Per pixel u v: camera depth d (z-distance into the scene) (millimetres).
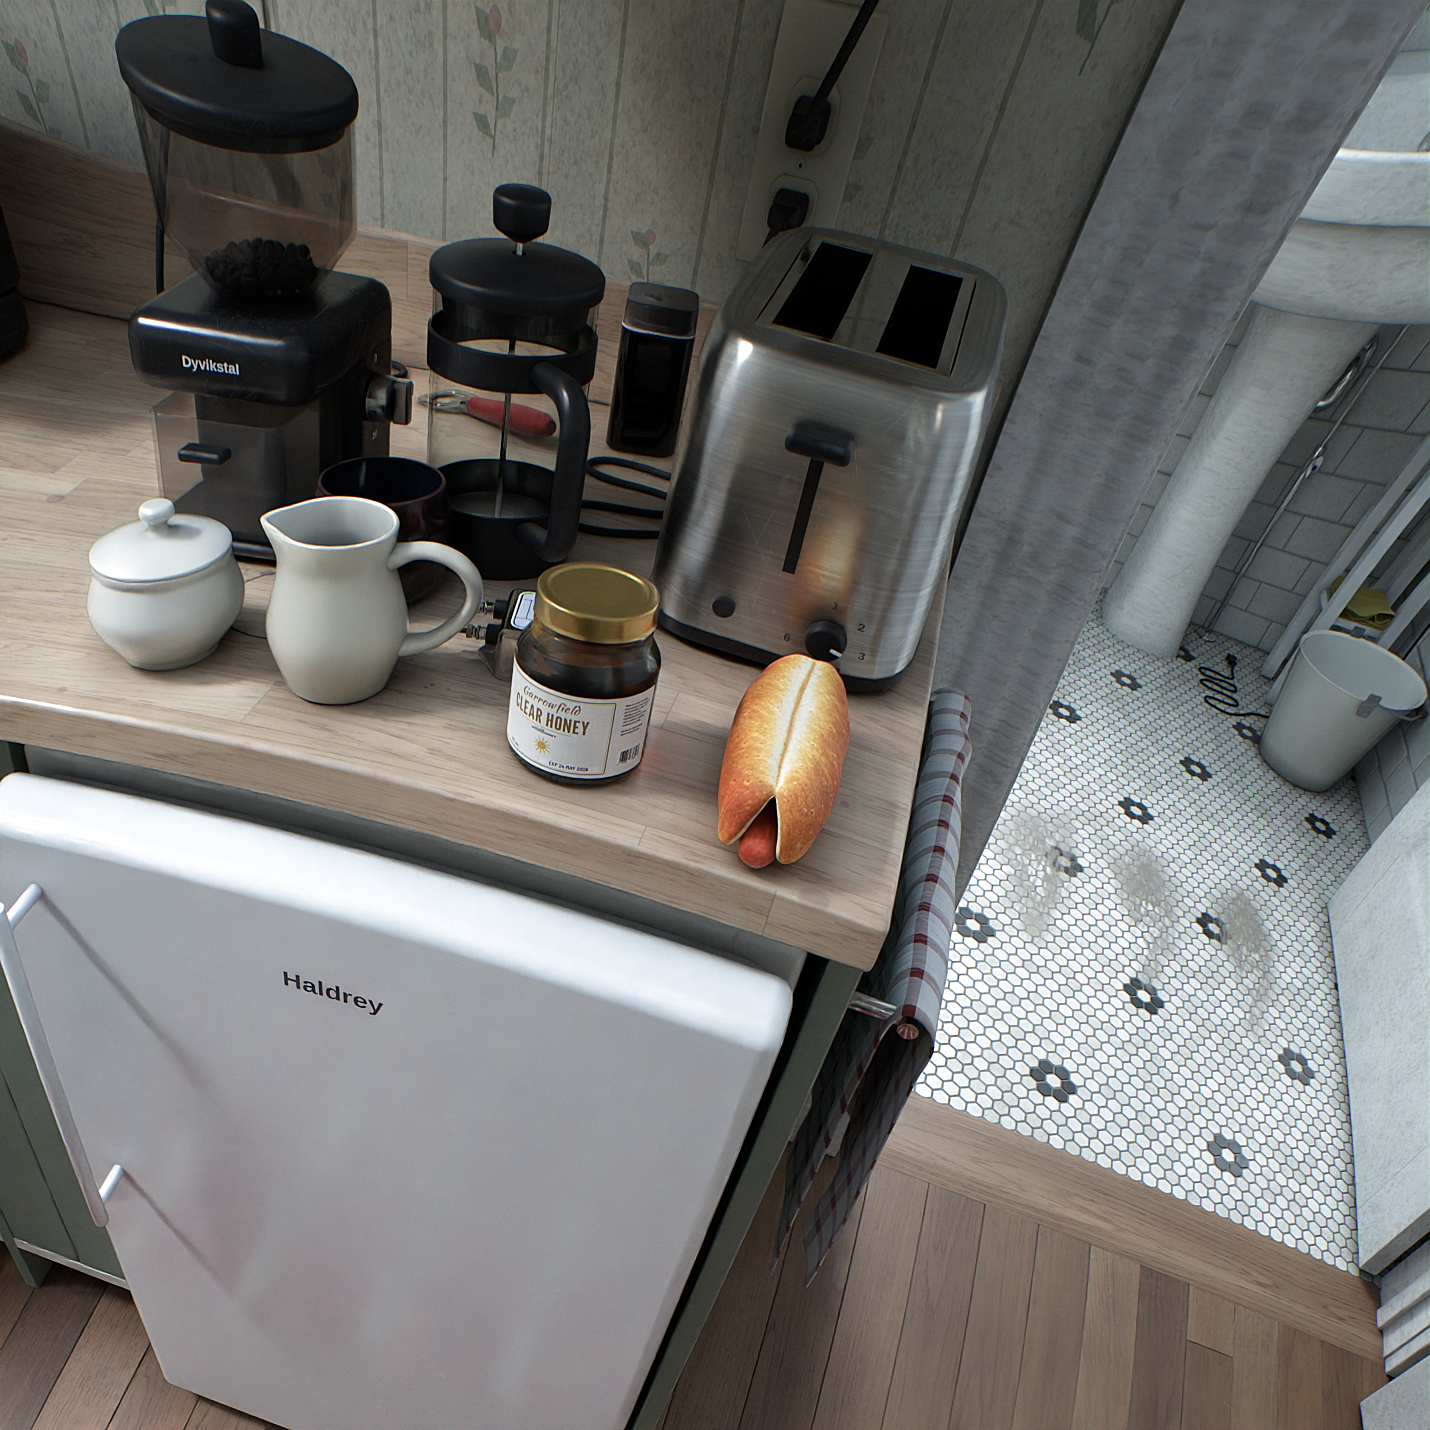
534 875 641
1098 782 2125
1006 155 672
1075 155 664
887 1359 1469
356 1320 1023
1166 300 687
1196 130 638
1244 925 1970
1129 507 790
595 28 687
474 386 565
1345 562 2222
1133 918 1929
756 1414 1420
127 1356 1386
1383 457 2179
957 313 552
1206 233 662
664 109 702
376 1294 971
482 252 536
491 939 613
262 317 559
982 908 1885
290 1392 1216
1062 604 878
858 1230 1554
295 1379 1181
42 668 610
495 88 721
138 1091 832
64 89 807
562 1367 970
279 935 648
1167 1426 1456
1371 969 1797
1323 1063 1822
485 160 751
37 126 829
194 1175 907
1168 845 2056
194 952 683
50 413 787
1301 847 2135
